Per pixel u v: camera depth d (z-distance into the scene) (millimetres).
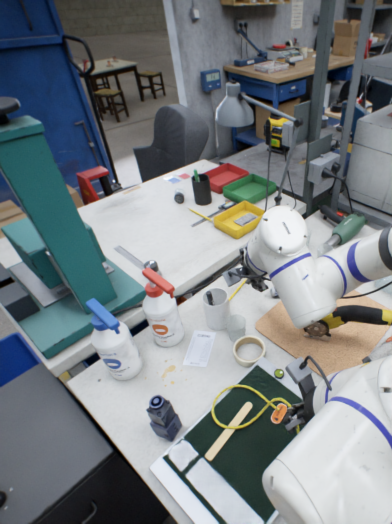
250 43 3215
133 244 1129
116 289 913
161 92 5669
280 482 304
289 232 604
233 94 1129
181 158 1848
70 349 815
